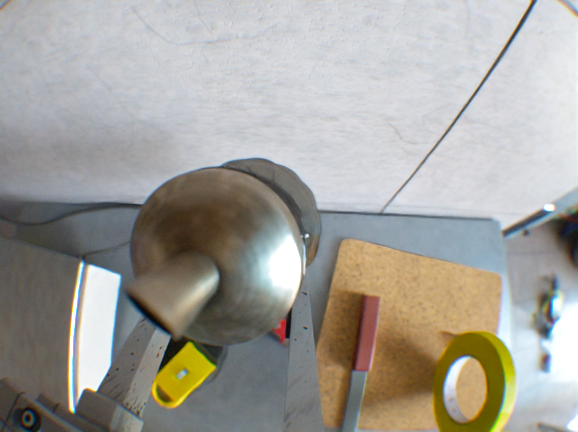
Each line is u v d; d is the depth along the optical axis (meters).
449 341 0.272
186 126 0.186
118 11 0.086
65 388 0.155
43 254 0.203
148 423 0.227
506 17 0.075
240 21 0.105
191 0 0.090
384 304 0.291
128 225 0.321
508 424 0.806
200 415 0.239
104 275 0.248
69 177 0.255
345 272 0.304
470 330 0.275
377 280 0.301
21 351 0.159
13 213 0.411
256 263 0.067
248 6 0.097
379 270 0.305
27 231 0.309
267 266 0.068
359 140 0.199
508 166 0.205
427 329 0.278
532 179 0.219
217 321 0.068
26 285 0.188
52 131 0.168
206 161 0.234
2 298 0.177
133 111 0.164
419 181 0.254
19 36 0.070
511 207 0.296
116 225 0.320
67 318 0.182
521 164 0.197
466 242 0.322
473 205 0.300
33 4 0.056
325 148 0.212
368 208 0.328
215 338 0.073
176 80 0.141
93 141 0.192
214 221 0.065
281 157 0.227
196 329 0.070
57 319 0.180
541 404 0.813
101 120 0.167
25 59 0.088
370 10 0.096
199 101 0.161
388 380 0.257
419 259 0.310
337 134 0.194
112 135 0.188
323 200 0.309
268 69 0.137
